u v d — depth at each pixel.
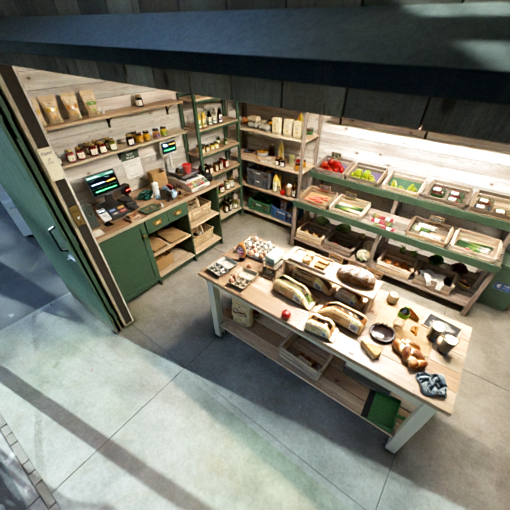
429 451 2.024
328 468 1.944
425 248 2.813
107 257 2.602
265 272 2.192
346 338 1.768
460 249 2.627
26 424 2.151
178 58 0.601
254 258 2.378
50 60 1.080
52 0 0.892
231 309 2.775
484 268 2.588
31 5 0.969
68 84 2.325
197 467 1.945
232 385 2.392
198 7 0.620
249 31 0.521
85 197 2.791
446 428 2.141
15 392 2.339
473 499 1.819
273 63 0.488
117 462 1.966
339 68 0.433
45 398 2.302
